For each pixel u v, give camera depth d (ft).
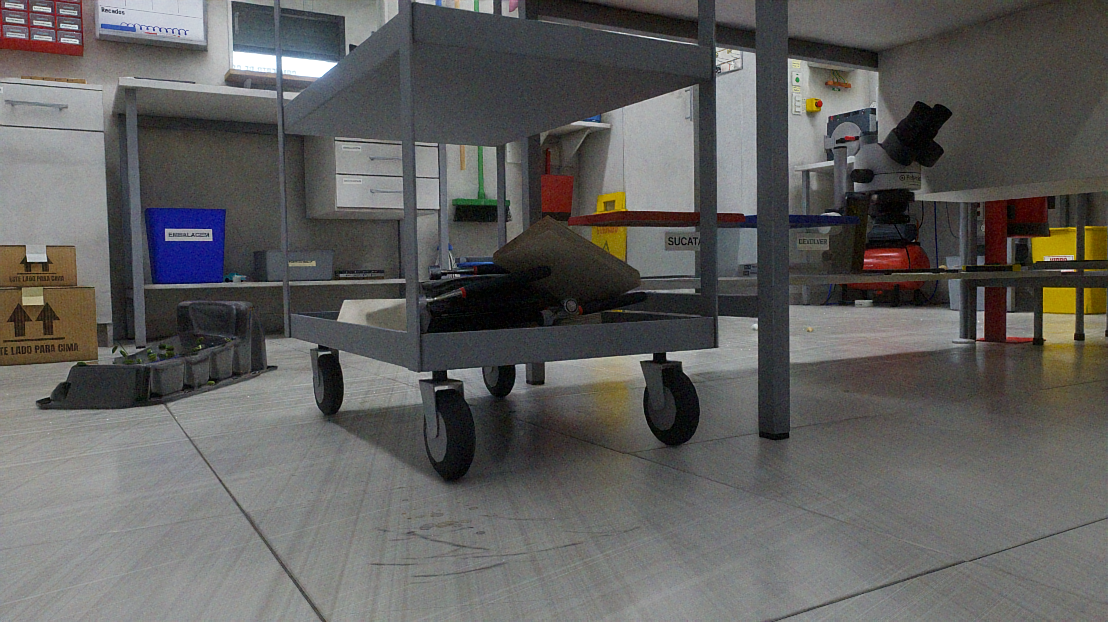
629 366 6.398
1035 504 2.567
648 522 2.451
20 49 9.570
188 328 6.196
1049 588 1.901
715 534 2.330
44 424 4.301
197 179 10.603
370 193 10.025
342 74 3.486
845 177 6.738
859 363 6.319
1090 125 5.568
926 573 2.024
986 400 4.513
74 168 8.781
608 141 12.674
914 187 6.184
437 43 2.821
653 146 12.560
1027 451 3.282
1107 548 2.163
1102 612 1.767
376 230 11.799
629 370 6.148
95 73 10.001
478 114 4.091
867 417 4.071
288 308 4.487
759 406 3.639
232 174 10.812
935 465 3.084
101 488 2.973
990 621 1.732
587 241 3.528
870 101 16.821
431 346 2.839
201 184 10.629
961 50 6.346
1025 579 1.958
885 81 6.943
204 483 3.016
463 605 1.866
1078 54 5.616
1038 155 5.873
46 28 9.326
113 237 10.148
